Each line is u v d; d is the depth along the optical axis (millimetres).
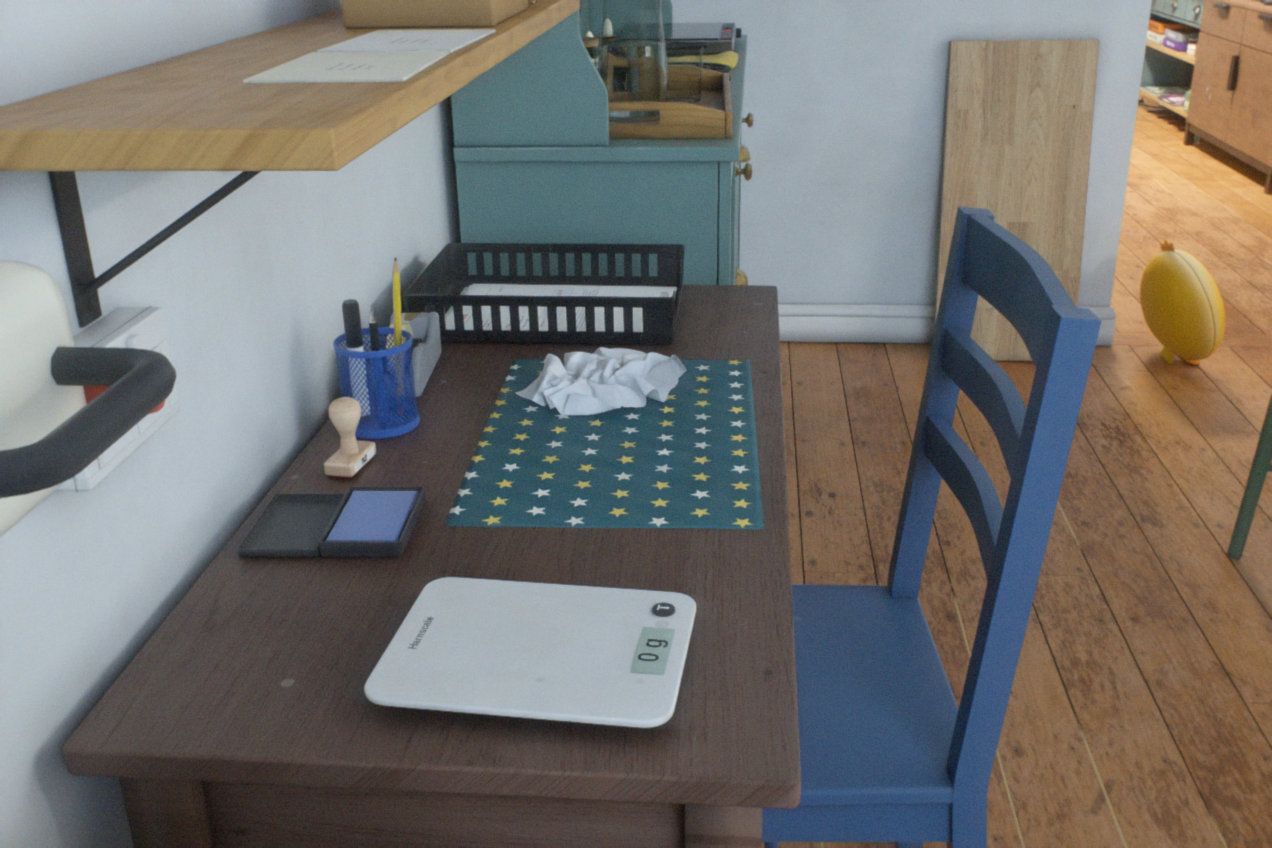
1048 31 3448
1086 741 2035
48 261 861
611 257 1794
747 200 3708
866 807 1271
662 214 1947
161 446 1032
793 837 1288
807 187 3677
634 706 849
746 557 1072
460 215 1978
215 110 764
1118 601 2428
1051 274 1179
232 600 1023
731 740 842
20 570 834
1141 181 5822
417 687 875
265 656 946
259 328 1233
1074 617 2378
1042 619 2374
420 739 850
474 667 896
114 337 890
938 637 2325
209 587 1043
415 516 1137
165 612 1044
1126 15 3413
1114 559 2579
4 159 719
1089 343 1065
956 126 3509
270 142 700
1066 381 1079
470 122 1920
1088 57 3433
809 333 3833
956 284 1430
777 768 814
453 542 1108
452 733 855
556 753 833
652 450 1280
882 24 3481
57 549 879
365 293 1570
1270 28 5511
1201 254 4668
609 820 876
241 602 1020
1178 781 1939
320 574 1060
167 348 964
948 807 1269
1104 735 2048
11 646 826
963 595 2459
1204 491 2858
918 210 3672
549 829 885
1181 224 5079
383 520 1119
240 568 1072
